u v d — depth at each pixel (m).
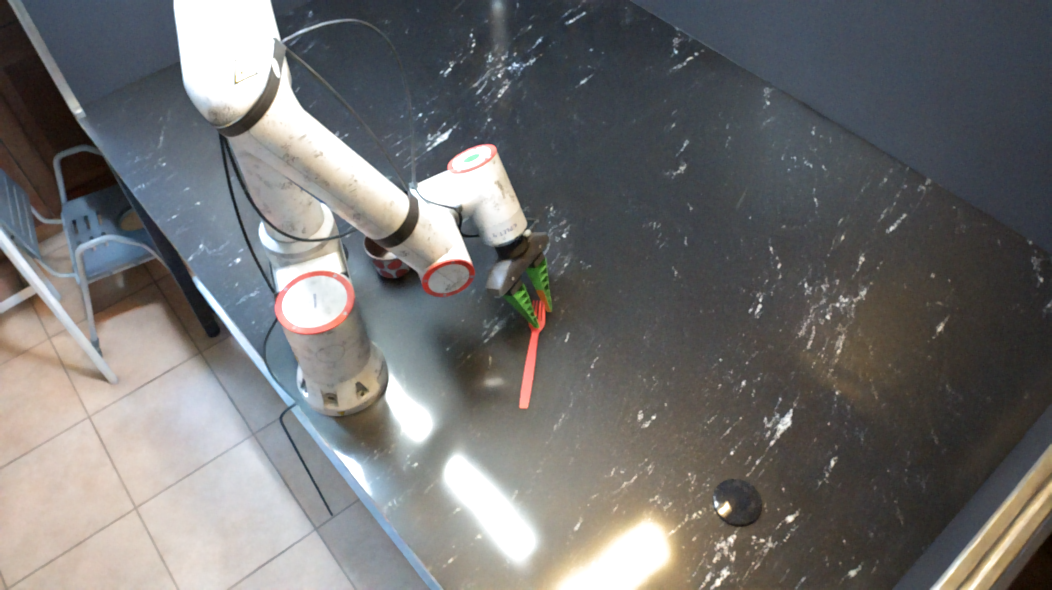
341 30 1.952
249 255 1.519
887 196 1.575
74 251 2.291
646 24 1.938
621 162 1.649
